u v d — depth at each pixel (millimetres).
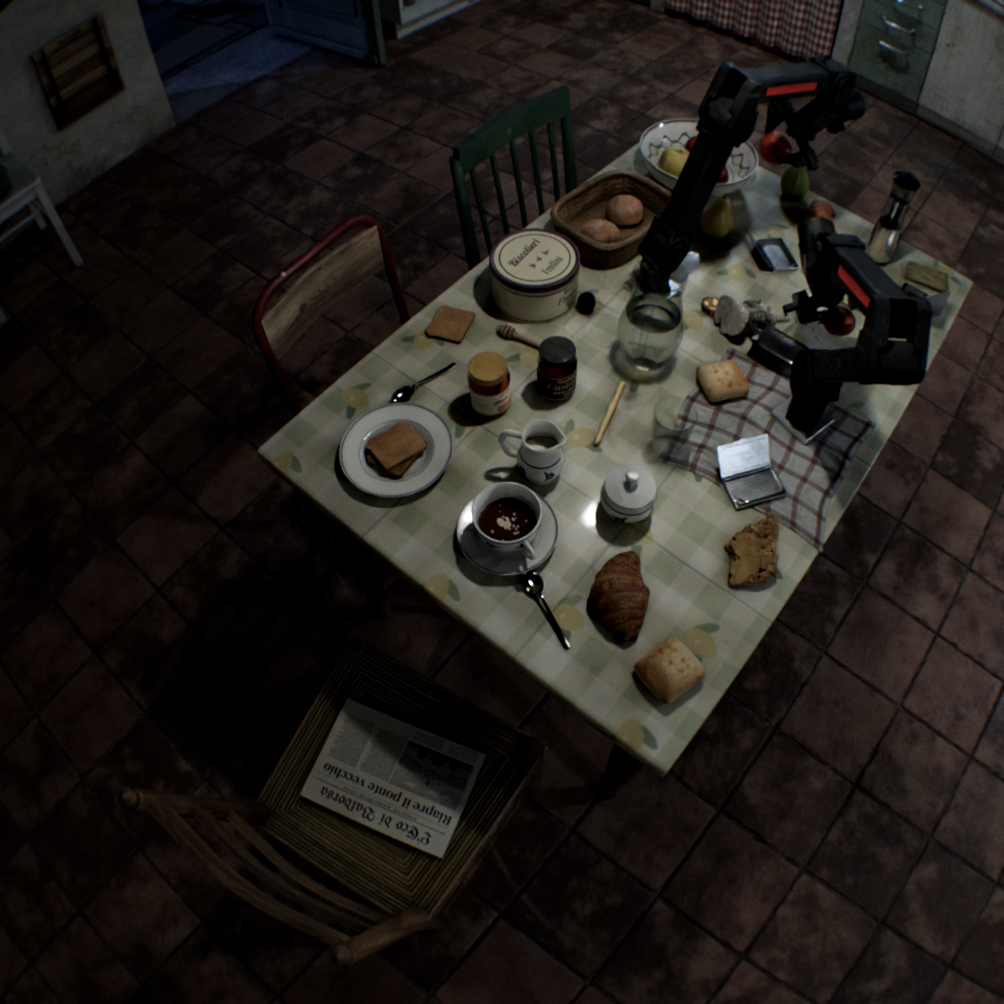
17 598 1964
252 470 2173
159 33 3858
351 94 3243
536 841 1650
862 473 1229
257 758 1748
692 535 1175
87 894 1554
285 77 3376
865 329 921
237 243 2700
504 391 1245
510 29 3570
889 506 2080
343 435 1282
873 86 3263
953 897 1519
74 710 1799
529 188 2818
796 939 1508
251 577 1997
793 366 1208
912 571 1973
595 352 1368
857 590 1951
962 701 1776
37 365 2427
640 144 1570
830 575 1974
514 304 1372
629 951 1516
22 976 1408
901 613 1910
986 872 1541
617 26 3590
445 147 2977
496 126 1589
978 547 2007
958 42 2691
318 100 3230
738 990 1456
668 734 1018
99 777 1710
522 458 1180
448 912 1569
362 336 2431
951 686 1799
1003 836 1583
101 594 1972
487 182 2842
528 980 1489
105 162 3016
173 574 2006
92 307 2568
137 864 1603
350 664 1410
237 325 2476
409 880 1216
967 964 1422
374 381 1341
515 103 3155
